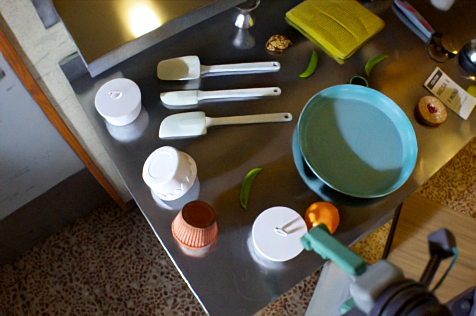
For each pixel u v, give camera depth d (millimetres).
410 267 750
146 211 678
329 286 1349
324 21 845
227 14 867
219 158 722
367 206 690
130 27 637
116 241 1546
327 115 757
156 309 1442
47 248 1520
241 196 687
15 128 920
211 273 638
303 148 715
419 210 800
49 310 1416
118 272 1495
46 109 822
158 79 790
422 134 754
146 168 659
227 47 827
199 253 651
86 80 787
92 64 611
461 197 1654
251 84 789
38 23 635
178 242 657
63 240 1537
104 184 1281
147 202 684
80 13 652
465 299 677
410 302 299
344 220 679
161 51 819
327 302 1326
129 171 707
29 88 738
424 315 279
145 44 652
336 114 759
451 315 268
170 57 813
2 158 973
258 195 695
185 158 658
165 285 1482
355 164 716
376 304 316
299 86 790
